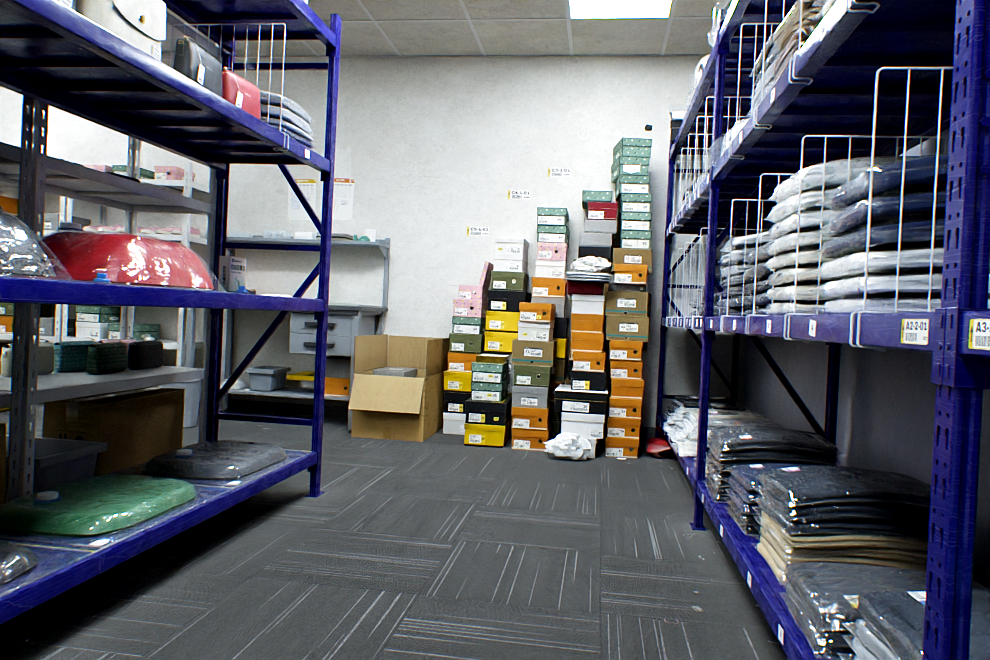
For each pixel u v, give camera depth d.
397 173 5.127
